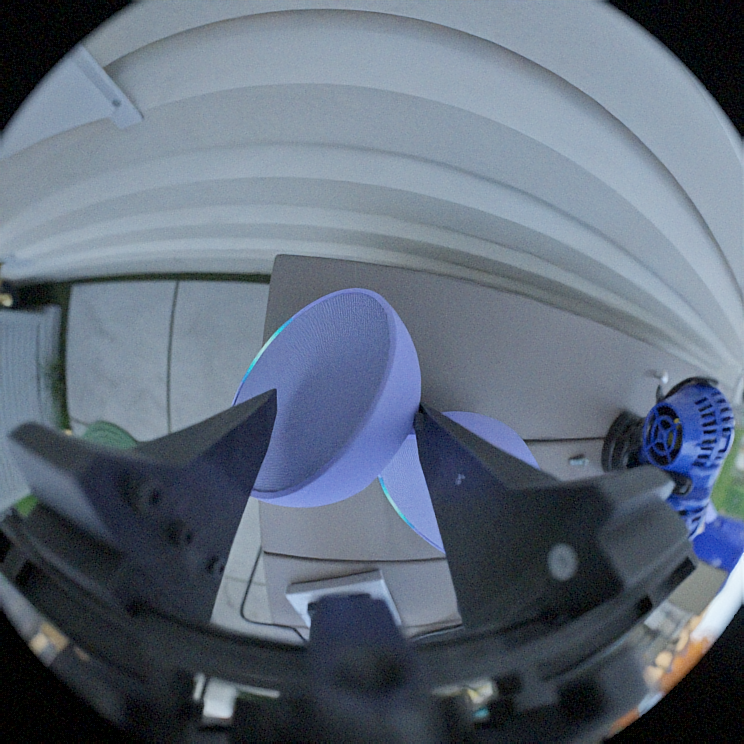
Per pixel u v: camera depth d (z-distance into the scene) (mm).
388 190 220
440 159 161
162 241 367
